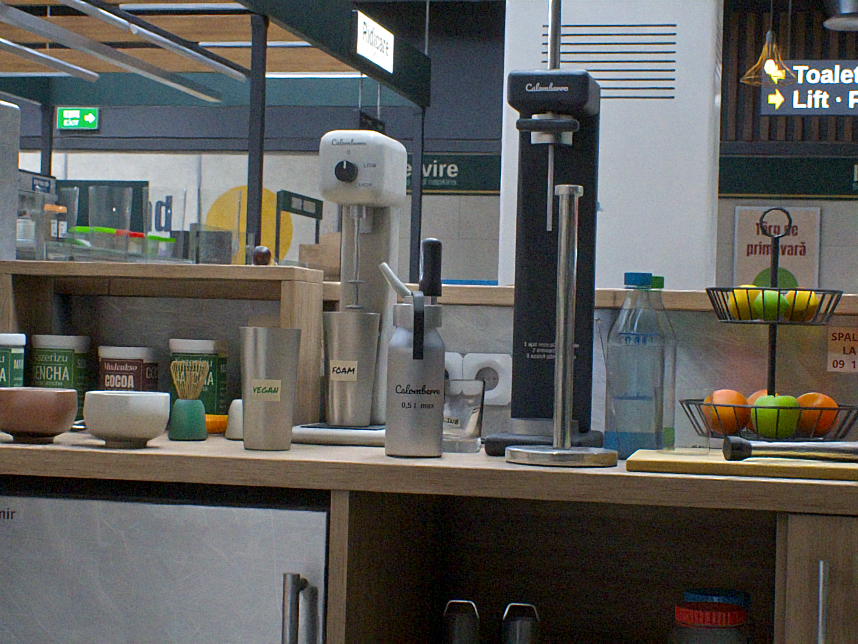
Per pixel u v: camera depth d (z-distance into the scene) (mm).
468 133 14374
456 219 14404
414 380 2588
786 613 2373
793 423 2743
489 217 14350
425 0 13752
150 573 2573
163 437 2898
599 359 3074
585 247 2806
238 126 14766
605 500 2408
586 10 3391
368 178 2838
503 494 2437
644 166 3364
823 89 12547
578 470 2440
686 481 2387
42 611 2605
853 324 2988
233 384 3206
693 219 3344
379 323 2946
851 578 2356
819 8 13833
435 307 2607
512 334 3105
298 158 14648
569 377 2551
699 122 3344
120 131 14975
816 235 13798
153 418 2614
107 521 2587
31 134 15136
